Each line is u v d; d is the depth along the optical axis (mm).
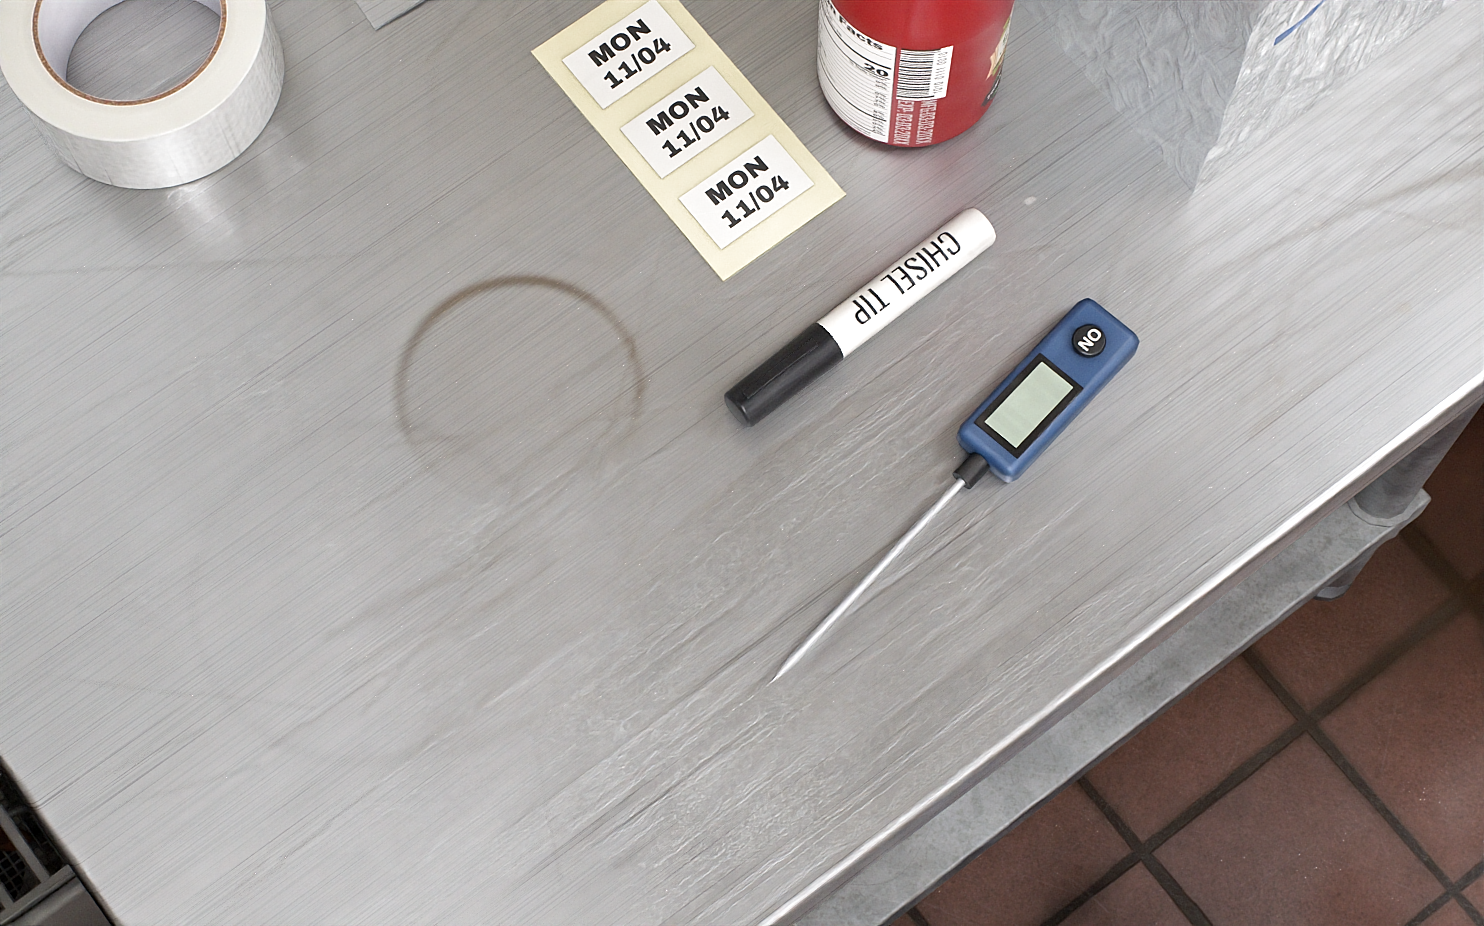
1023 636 1096
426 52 1182
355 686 1091
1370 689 1993
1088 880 1948
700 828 1072
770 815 1073
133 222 1156
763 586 1104
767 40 1183
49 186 1162
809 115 1171
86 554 1109
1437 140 1167
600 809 1074
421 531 1112
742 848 1069
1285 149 1165
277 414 1128
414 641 1097
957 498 1115
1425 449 1690
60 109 1120
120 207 1159
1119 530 1111
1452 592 2016
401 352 1137
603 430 1125
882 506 1114
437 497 1116
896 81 1104
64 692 1090
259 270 1149
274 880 1066
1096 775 1973
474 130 1170
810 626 1098
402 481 1118
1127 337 1121
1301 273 1147
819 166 1162
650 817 1073
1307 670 1998
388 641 1097
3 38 1131
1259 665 1999
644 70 1176
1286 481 1117
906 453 1122
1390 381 1131
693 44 1180
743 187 1158
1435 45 1181
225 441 1124
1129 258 1149
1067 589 1103
